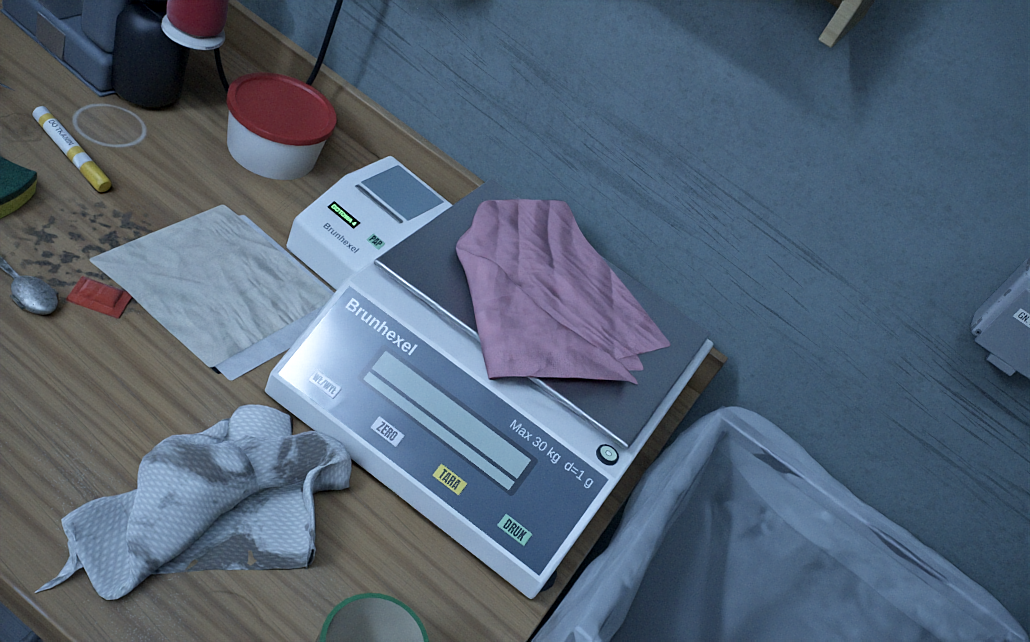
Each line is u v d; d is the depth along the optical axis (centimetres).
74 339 92.9
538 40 112.6
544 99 115.6
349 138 130.2
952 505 113.6
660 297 120.2
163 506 79.5
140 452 87.5
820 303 110.2
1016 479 108.3
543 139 118.2
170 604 79.3
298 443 88.4
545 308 99.3
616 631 151.8
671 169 111.6
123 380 91.8
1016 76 90.5
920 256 102.4
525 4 111.4
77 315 94.9
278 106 117.7
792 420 118.9
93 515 78.8
